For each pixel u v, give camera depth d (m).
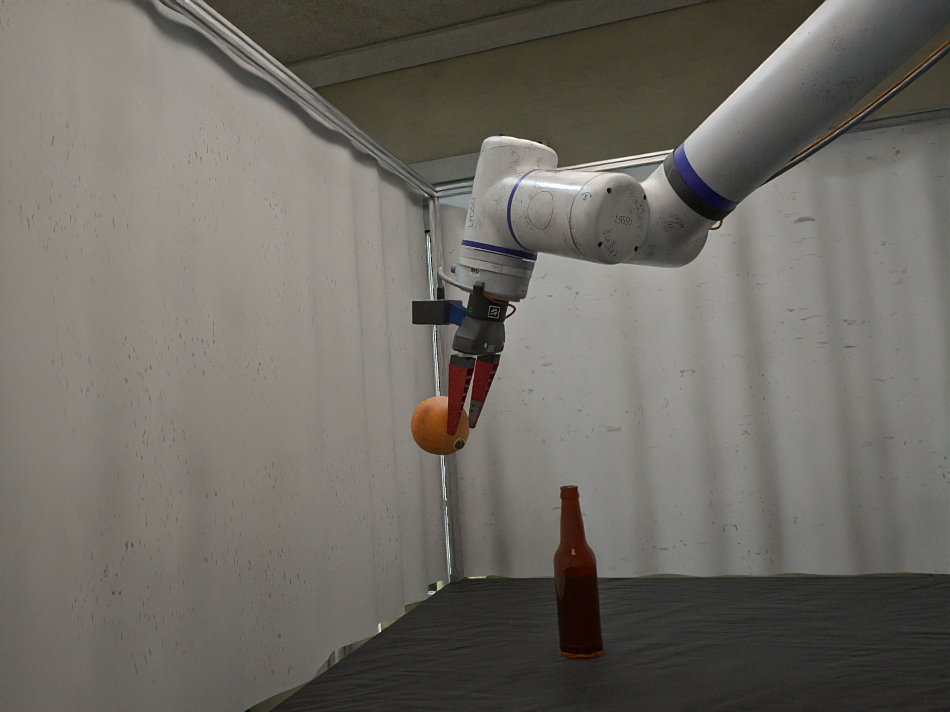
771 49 2.366
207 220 0.901
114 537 0.729
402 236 1.506
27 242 0.651
